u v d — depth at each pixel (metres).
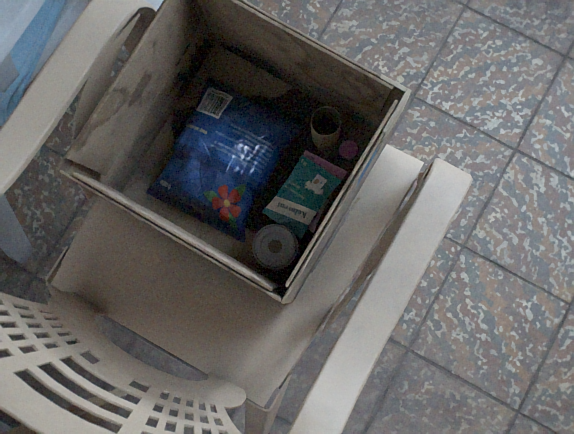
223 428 0.902
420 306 1.543
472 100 1.637
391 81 0.892
